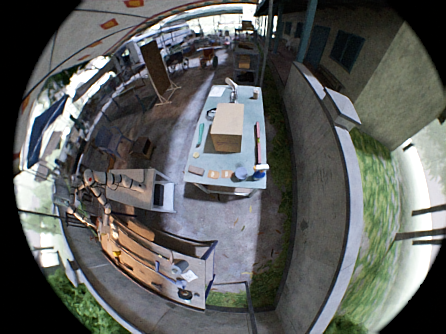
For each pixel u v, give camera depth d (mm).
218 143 882
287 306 499
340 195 630
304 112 1302
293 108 1653
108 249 477
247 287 892
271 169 1736
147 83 3060
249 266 1195
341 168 661
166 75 1987
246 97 1257
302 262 819
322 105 859
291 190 1611
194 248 1127
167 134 2004
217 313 608
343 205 568
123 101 2868
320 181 953
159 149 1885
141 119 2240
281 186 1638
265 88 2507
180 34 5648
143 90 2902
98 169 1721
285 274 1012
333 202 700
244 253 1285
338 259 381
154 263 562
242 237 1381
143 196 969
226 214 1505
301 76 1192
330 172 808
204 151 994
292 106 1685
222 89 1324
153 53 1197
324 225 732
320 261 563
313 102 1045
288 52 3439
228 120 812
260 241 1350
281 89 2196
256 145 1012
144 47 877
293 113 1670
